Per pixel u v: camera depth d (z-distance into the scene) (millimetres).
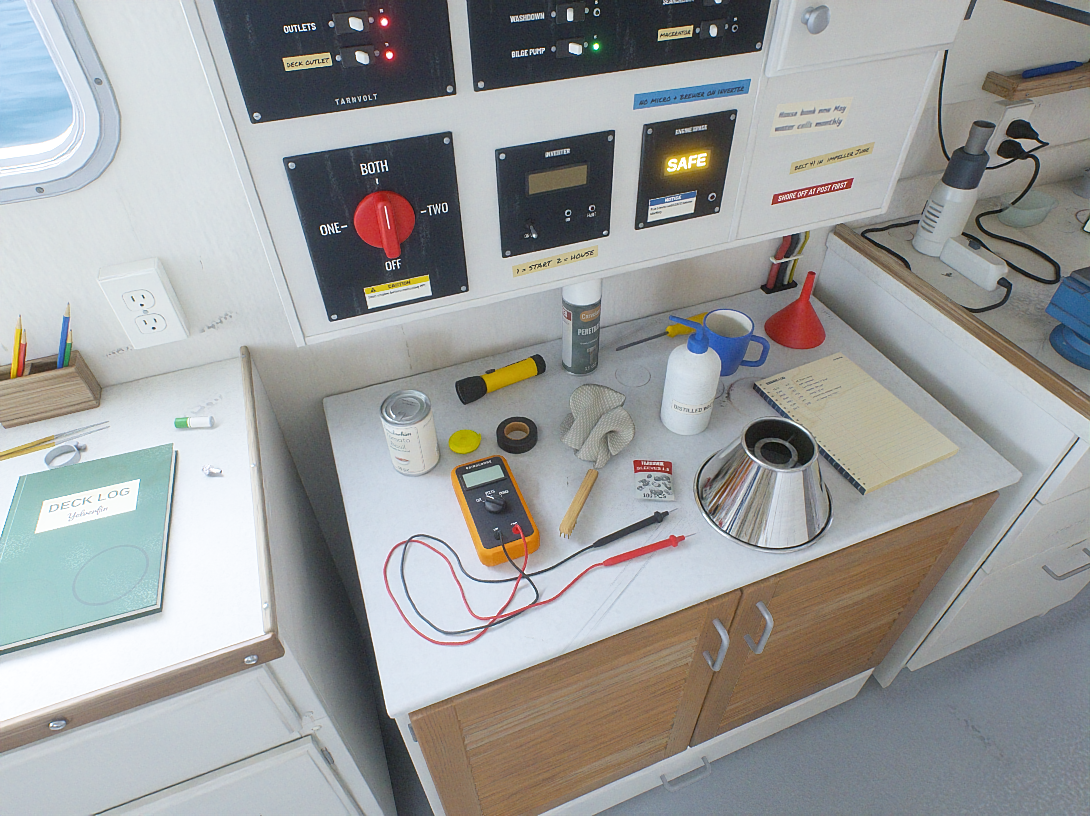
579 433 1049
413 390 1005
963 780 1442
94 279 903
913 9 881
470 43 727
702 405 1038
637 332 1283
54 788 718
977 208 1417
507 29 730
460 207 852
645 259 1018
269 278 992
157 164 843
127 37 751
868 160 1054
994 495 1044
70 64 741
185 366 1033
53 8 707
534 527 918
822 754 1482
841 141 1009
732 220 1030
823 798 1420
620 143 877
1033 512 1117
